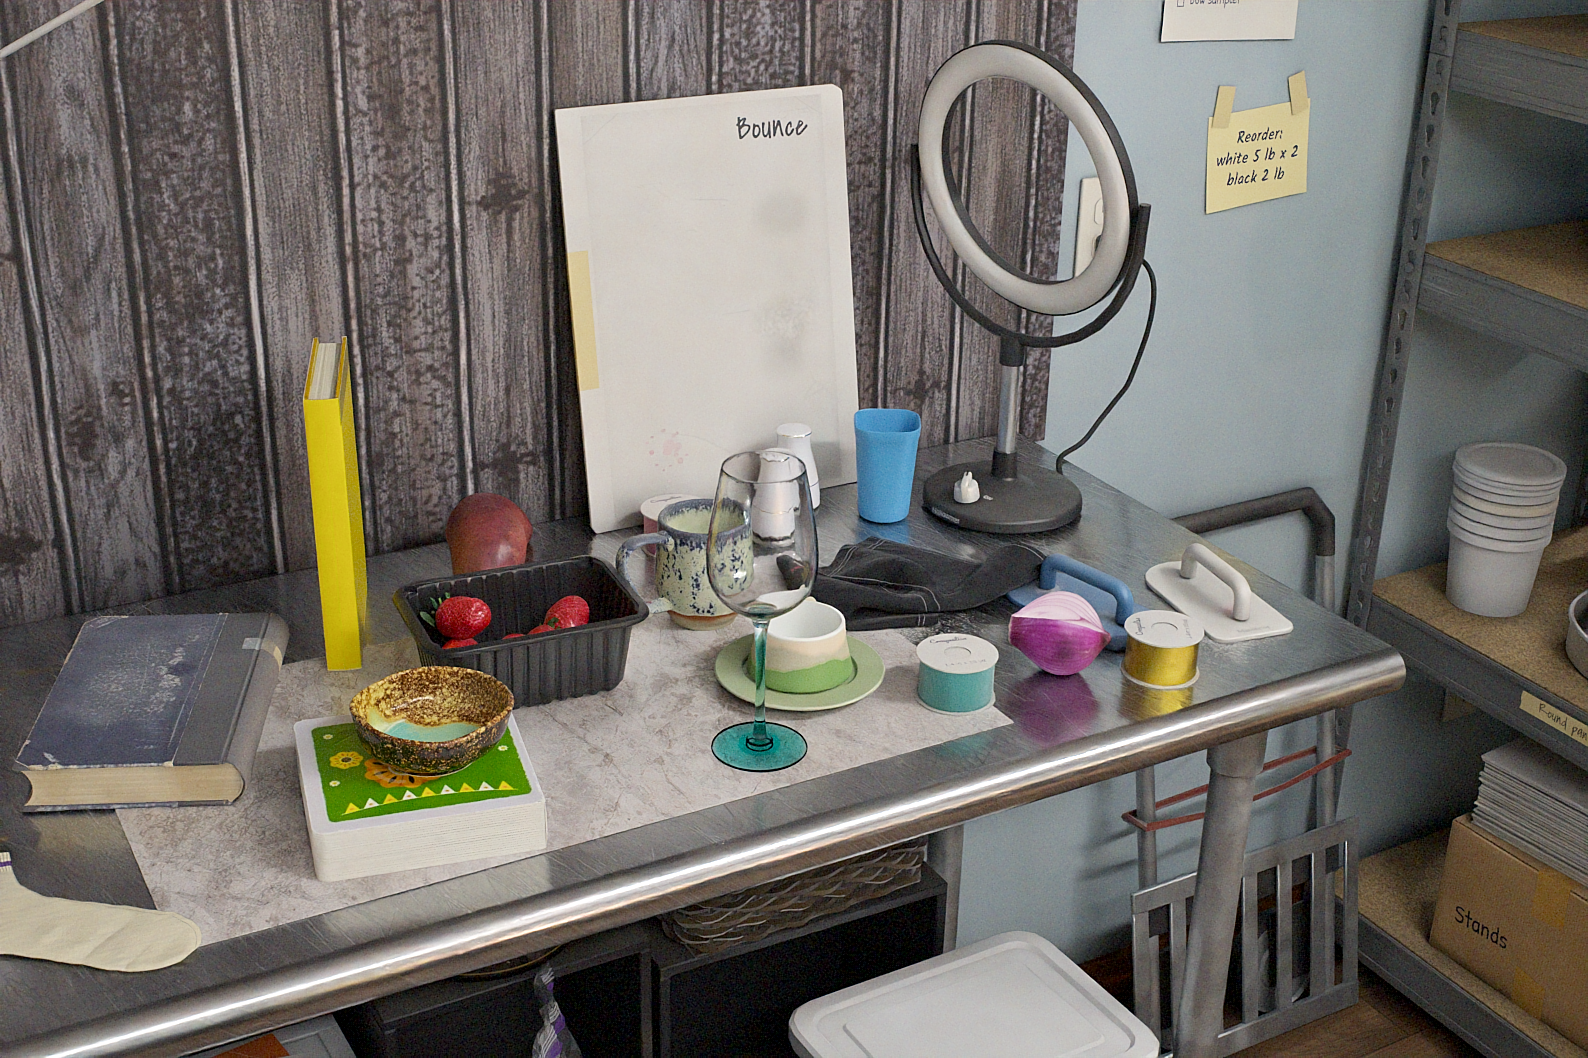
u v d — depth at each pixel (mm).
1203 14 2071
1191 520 2322
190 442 1690
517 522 1699
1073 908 2508
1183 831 2561
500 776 1368
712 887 1356
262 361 1697
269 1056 1697
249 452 1722
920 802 1435
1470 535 2399
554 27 1716
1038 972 1935
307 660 1601
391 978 1250
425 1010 1683
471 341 1787
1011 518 1861
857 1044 1827
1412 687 2694
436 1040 1949
